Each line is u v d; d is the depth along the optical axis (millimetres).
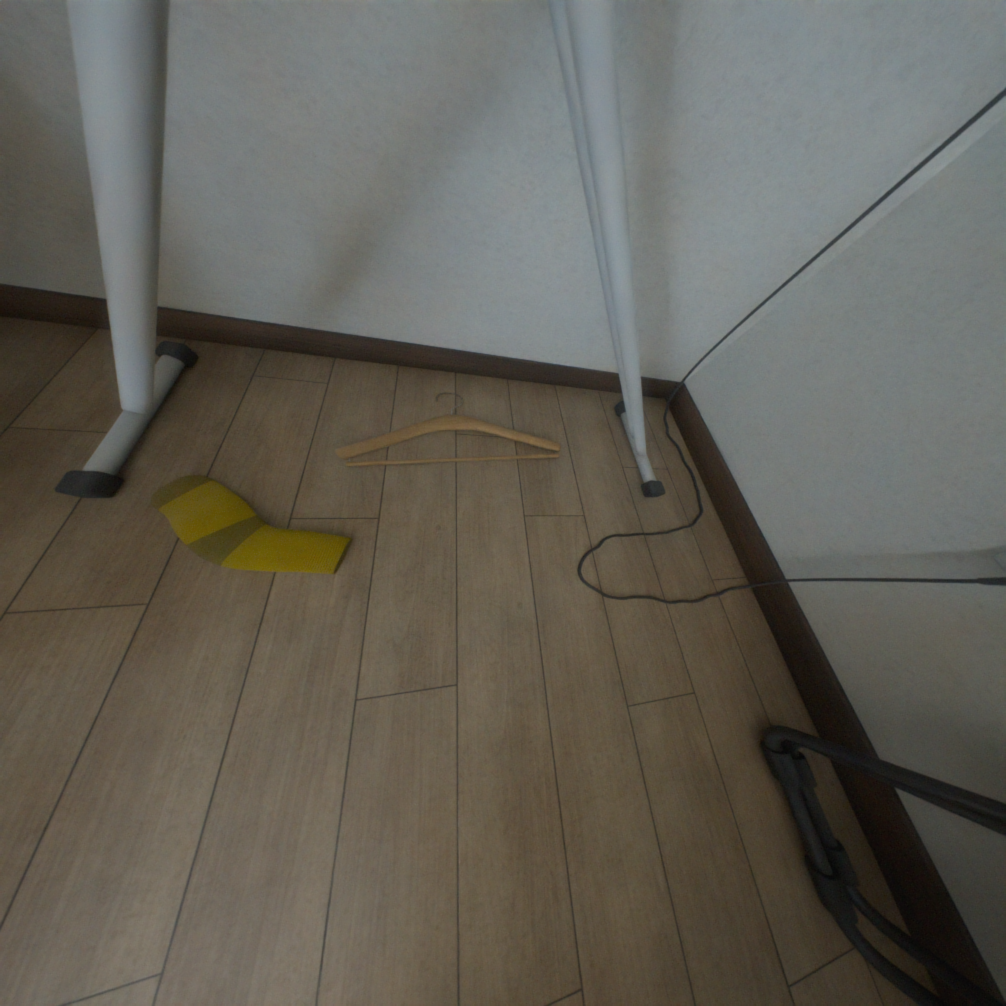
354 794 275
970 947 287
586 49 116
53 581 294
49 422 361
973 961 285
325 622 332
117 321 243
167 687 278
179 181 288
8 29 206
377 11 207
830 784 380
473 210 323
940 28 226
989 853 282
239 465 391
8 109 240
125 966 208
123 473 354
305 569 344
